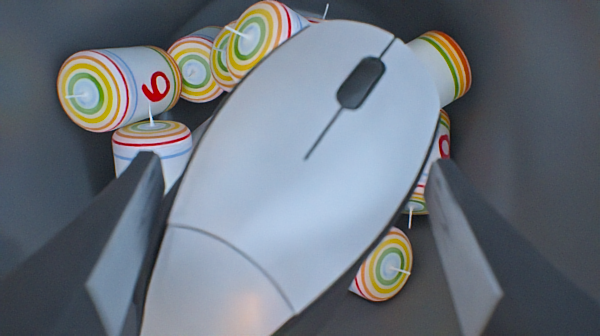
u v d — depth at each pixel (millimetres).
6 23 215
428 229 314
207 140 83
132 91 254
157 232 104
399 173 87
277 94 85
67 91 254
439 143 301
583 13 198
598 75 198
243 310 79
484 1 255
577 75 209
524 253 71
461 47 296
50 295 60
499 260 69
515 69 252
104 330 69
